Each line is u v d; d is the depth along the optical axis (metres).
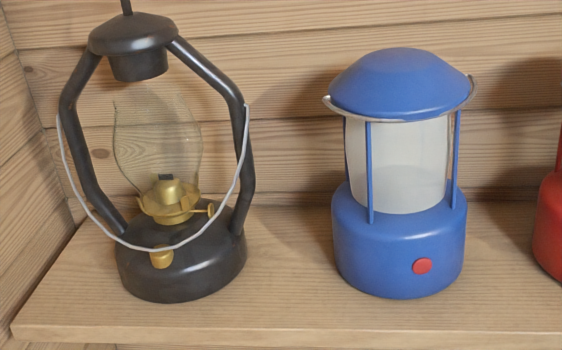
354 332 0.496
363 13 0.558
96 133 0.663
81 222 0.732
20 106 0.627
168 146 0.660
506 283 0.526
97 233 0.669
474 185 0.637
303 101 0.612
